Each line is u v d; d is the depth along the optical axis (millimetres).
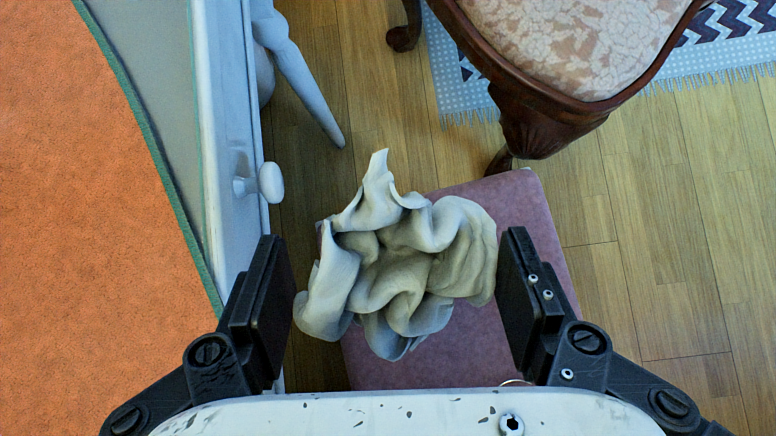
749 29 956
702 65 952
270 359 119
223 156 230
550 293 110
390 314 142
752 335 881
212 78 229
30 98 218
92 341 202
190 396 93
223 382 96
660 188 928
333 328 130
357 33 1013
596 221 927
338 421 73
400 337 162
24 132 211
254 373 111
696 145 935
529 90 551
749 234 905
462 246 143
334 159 979
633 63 514
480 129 967
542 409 74
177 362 198
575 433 71
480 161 958
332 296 124
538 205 479
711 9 966
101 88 218
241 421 74
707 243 908
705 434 91
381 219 130
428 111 980
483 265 145
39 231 210
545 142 612
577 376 95
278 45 508
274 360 123
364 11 1019
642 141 943
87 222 209
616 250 917
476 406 75
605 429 72
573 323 107
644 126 946
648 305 900
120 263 206
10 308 206
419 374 463
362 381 467
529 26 521
